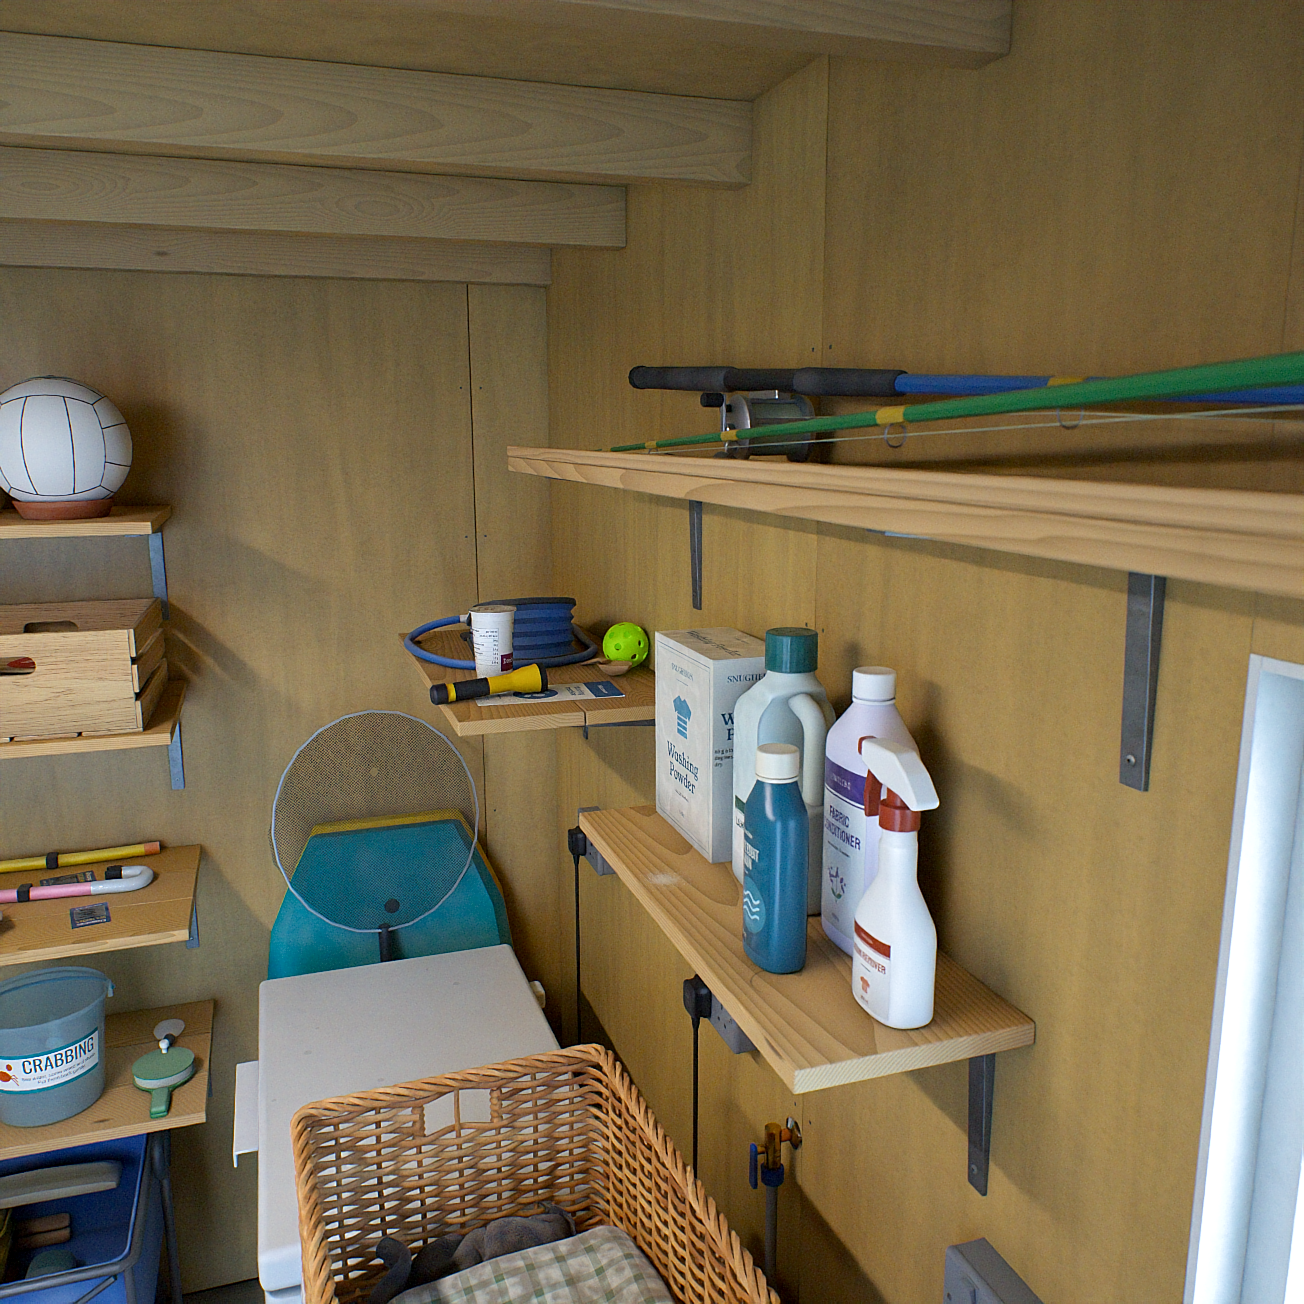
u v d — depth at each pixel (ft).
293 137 3.794
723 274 4.654
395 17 3.386
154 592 7.032
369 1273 4.326
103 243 6.461
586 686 5.482
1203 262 2.310
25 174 4.923
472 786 7.517
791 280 4.074
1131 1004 2.659
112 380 6.758
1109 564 1.526
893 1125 3.785
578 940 7.097
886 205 3.436
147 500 6.942
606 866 6.707
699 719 4.130
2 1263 6.695
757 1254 5.041
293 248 6.787
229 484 7.076
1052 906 2.912
